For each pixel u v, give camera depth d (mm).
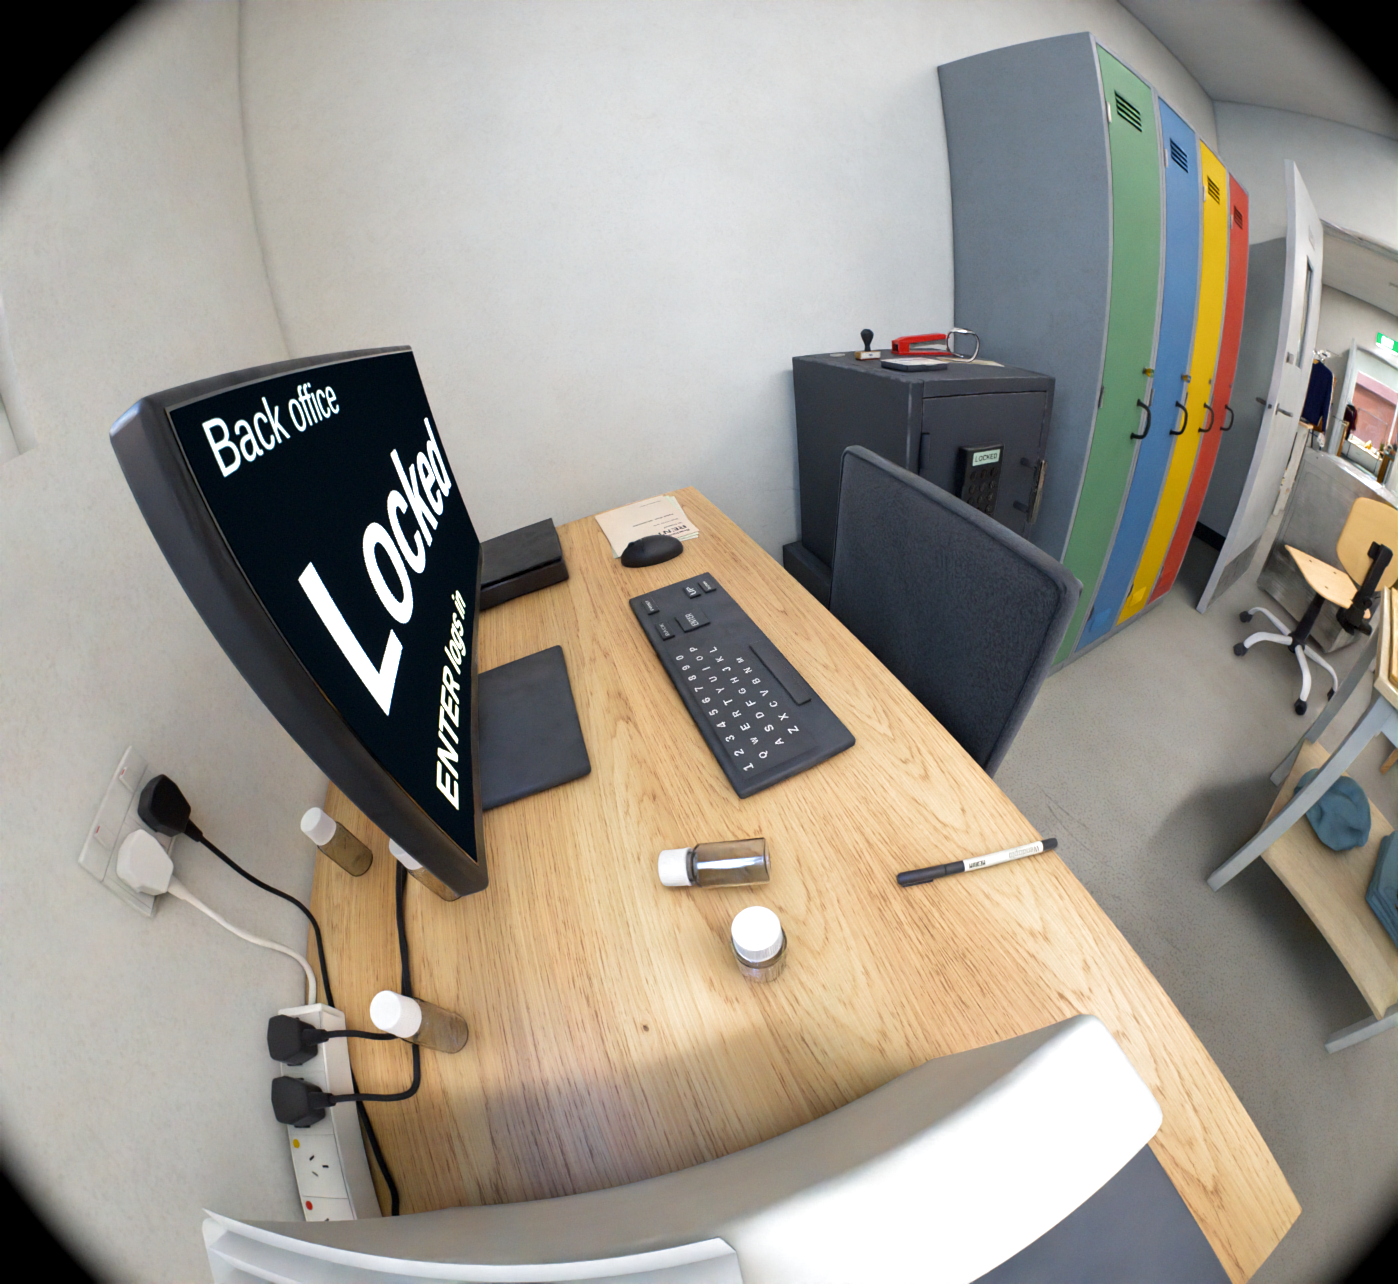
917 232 826
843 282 871
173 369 260
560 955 335
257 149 260
